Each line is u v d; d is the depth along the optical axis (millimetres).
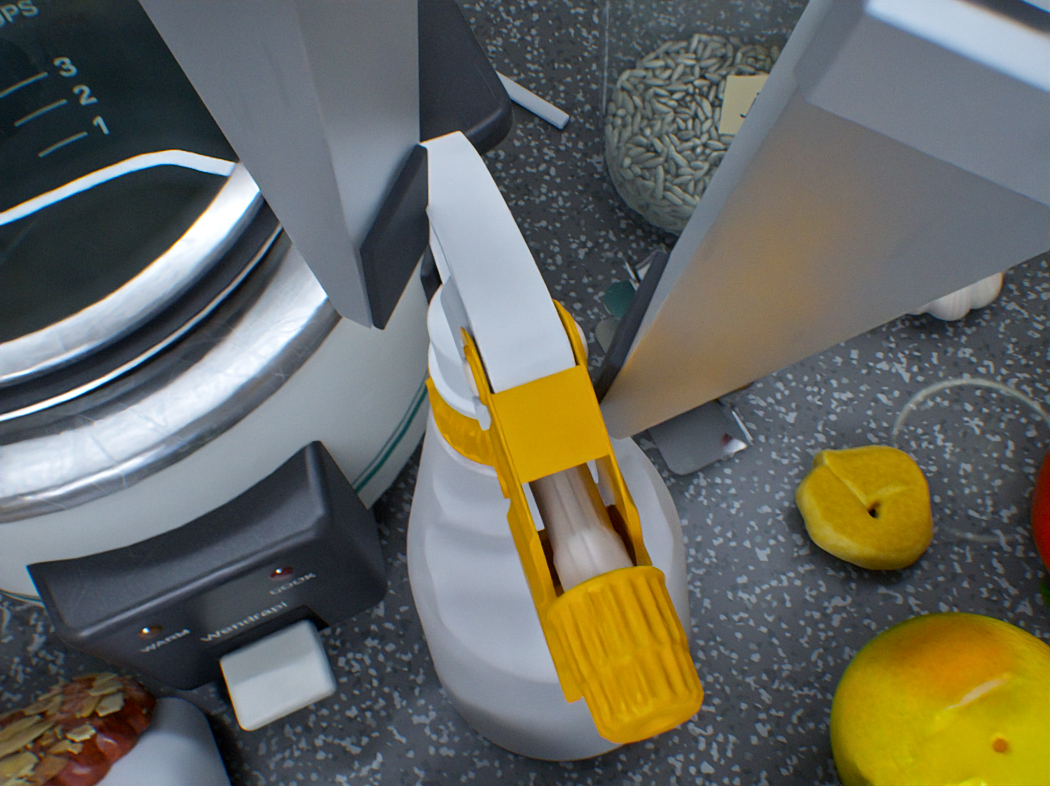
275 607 324
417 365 346
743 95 352
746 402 418
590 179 466
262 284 271
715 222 89
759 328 105
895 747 294
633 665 133
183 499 281
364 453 337
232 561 289
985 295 406
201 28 96
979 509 395
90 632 284
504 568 253
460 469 229
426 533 254
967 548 389
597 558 143
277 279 271
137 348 255
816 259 87
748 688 374
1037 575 383
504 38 501
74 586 288
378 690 382
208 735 361
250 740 378
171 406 259
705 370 123
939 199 72
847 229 81
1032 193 62
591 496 150
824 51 59
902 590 384
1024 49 53
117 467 255
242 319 267
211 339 265
